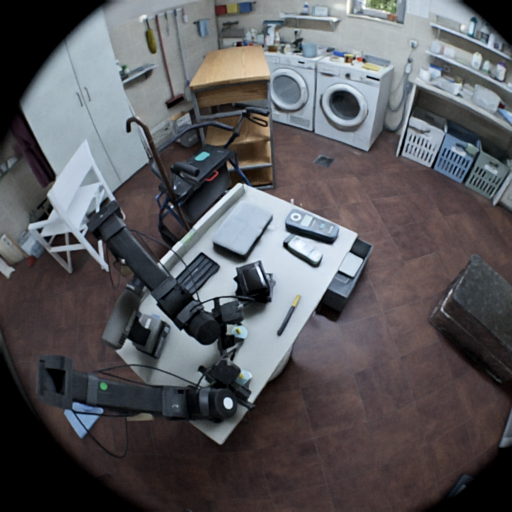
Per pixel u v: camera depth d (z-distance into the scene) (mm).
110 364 1342
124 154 2146
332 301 1510
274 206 1008
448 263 1739
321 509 870
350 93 2072
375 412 1204
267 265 860
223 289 813
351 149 2523
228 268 856
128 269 836
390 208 2053
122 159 2153
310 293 801
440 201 2110
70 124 1474
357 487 940
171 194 1112
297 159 2420
